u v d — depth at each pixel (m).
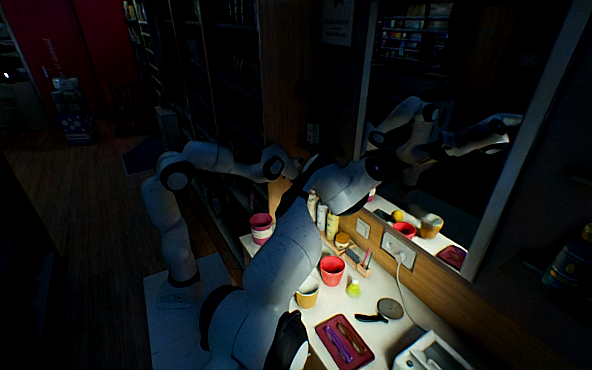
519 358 0.885
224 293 0.547
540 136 0.680
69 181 3.818
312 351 1.063
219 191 2.529
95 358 1.855
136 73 5.731
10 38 4.890
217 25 1.659
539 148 0.688
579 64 0.591
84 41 5.400
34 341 1.723
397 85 0.968
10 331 1.624
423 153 0.953
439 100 0.856
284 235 0.561
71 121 4.648
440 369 0.813
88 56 5.524
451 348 0.891
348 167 0.803
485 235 0.846
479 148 0.795
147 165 4.203
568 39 0.586
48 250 2.479
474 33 0.730
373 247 1.349
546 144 0.674
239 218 2.141
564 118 0.634
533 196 0.725
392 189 1.115
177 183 0.991
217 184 2.546
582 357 0.729
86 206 3.321
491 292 0.892
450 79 0.812
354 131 1.227
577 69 0.596
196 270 1.312
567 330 0.741
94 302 2.215
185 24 2.293
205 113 2.556
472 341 1.016
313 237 0.578
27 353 1.732
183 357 1.122
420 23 0.842
